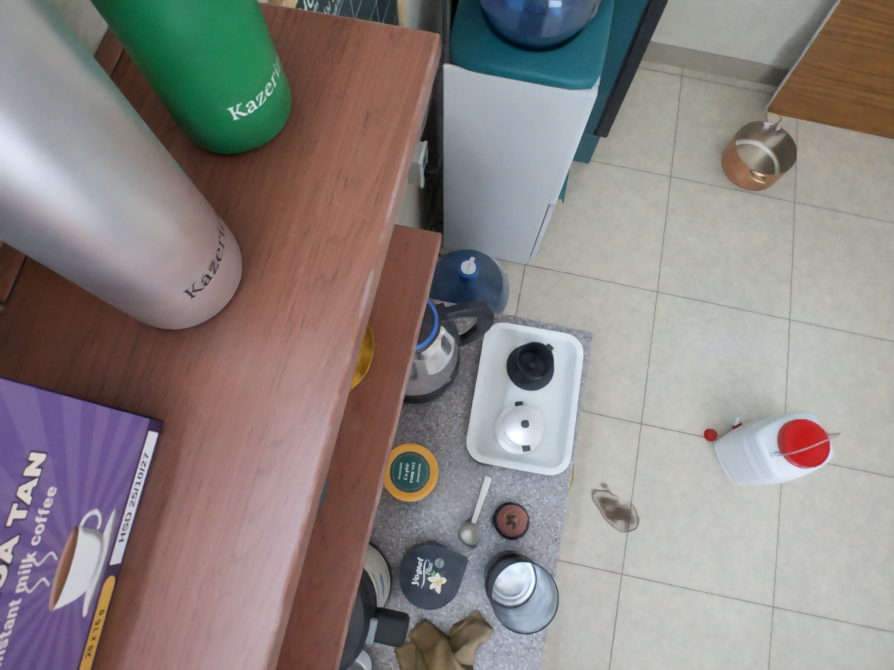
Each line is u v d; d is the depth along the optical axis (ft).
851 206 7.203
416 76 1.152
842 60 6.693
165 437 0.944
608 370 6.565
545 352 3.584
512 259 6.787
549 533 3.421
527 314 6.745
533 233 6.048
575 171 7.294
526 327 3.701
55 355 0.981
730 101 7.629
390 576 3.281
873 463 6.294
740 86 7.701
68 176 0.578
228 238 0.958
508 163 4.923
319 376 0.976
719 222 7.114
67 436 0.712
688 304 6.802
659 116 7.546
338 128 1.115
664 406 6.454
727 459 5.965
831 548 6.036
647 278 6.890
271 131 1.077
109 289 0.788
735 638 5.782
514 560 2.861
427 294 2.043
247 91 0.960
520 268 6.909
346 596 1.750
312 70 1.153
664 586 5.919
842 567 5.982
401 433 3.580
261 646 0.857
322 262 1.035
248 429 0.949
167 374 0.974
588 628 5.800
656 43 7.485
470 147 4.820
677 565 5.978
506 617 2.968
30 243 0.642
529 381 3.650
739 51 7.330
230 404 0.961
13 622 0.661
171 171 0.751
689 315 6.763
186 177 0.822
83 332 0.993
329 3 2.285
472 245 6.657
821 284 6.894
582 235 7.041
